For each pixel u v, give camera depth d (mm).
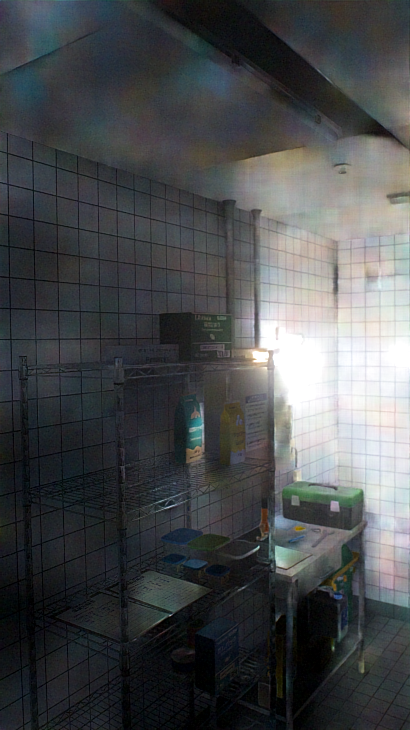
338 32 1236
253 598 3077
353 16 1173
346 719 2777
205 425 2688
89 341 2111
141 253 2334
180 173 2296
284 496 3188
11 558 1844
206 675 2094
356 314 3869
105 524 2184
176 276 2519
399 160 2147
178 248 2528
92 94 1539
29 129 1786
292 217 3150
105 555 2185
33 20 1172
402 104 1627
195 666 2122
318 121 1668
